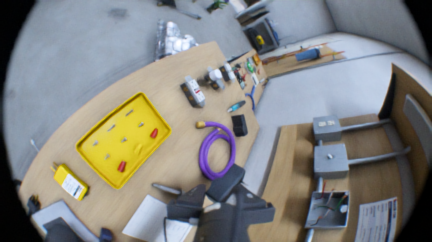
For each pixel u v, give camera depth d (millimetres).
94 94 709
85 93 645
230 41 2441
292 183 350
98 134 182
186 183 326
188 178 335
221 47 2144
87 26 563
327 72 814
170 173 297
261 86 1127
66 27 370
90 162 154
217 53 524
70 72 518
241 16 2892
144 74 280
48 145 85
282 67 1445
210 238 70
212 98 460
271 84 1208
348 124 369
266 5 2642
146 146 262
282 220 261
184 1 1562
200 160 365
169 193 281
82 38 555
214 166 419
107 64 794
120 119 225
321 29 2302
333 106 522
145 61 1093
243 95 636
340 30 1817
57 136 107
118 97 227
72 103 549
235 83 595
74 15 394
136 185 224
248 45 3173
